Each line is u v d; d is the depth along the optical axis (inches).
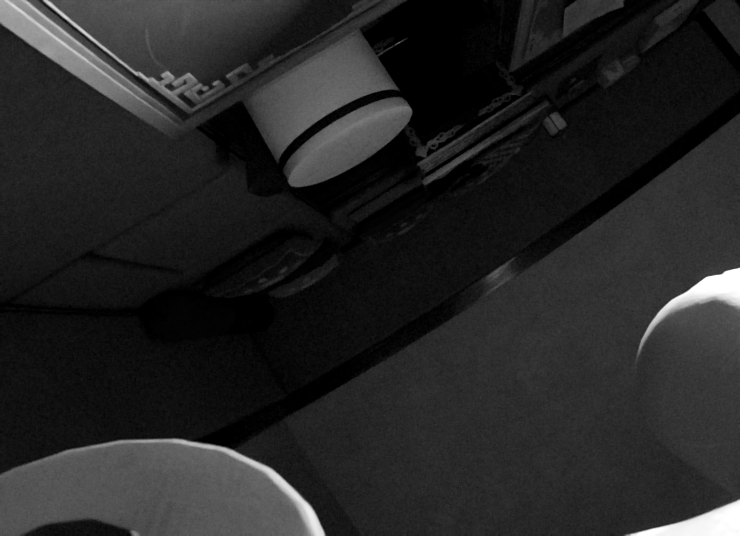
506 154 106.18
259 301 122.63
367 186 114.82
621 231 141.81
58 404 55.94
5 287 55.75
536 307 136.08
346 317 131.46
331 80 56.13
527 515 119.18
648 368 3.14
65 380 59.97
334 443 125.27
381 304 132.49
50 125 39.93
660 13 127.99
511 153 108.42
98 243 60.57
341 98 55.53
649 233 141.49
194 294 95.72
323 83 55.90
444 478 122.52
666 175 146.20
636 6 126.03
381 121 57.20
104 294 73.97
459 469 123.25
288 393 125.72
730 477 2.56
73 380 61.38
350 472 122.91
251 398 106.67
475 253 136.36
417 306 132.38
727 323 2.95
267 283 96.50
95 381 65.35
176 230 69.78
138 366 77.43
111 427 61.98
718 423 2.64
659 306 135.49
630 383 129.47
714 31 154.79
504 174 142.54
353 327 130.70
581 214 139.78
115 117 44.16
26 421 49.44
